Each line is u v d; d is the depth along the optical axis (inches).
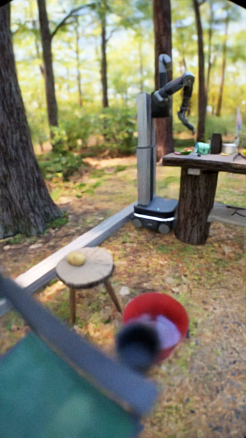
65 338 12.56
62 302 43.73
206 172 51.52
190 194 55.92
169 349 25.14
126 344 14.48
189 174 53.55
